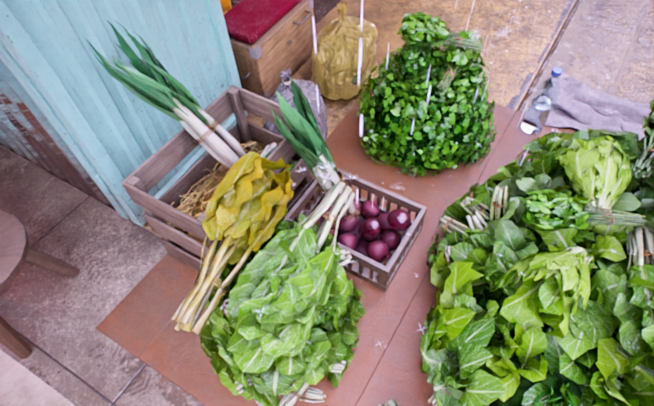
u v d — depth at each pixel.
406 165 1.564
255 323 0.735
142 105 1.306
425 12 2.213
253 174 0.887
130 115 1.295
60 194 1.599
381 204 1.536
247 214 0.844
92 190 1.519
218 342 1.036
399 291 1.346
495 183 1.428
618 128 1.678
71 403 1.190
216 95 1.588
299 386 0.984
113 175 1.298
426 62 1.456
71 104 1.094
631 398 0.888
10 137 1.574
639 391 0.913
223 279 0.907
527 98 1.894
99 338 1.290
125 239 1.483
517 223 1.166
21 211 1.559
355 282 1.366
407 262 1.402
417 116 1.416
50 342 1.287
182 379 1.214
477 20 2.164
